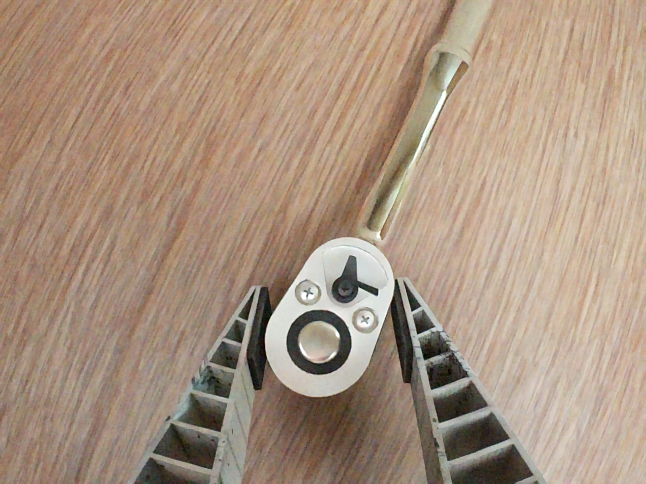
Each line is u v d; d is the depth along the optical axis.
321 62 0.169
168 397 0.148
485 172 0.160
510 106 0.164
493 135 0.162
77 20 0.176
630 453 0.140
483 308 0.151
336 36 0.171
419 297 0.127
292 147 0.163
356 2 0.174
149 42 0.172
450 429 0.086
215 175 0.161
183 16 0.174
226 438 0.087
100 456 0.144
